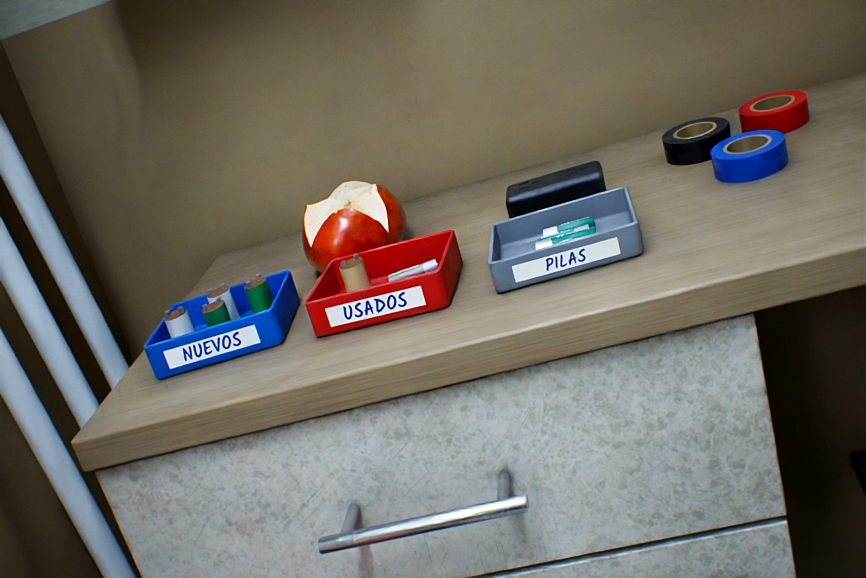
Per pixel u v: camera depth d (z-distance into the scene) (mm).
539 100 982
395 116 1004
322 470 747
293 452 744
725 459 706
